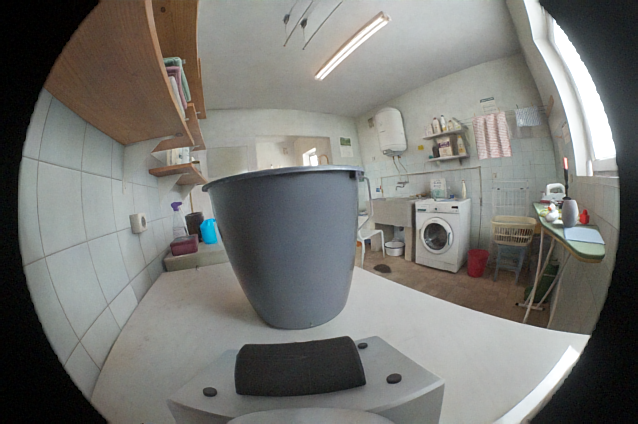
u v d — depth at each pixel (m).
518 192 1.261
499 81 1.091
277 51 1.390
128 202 0.388
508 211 1.406
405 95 2.434
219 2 0.592
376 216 2.764
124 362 0.105
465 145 1.811
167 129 0.378
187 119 0.739
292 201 0.222
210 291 0.431
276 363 0.055
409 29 1.031
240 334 0.269
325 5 0.834
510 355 0.093
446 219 1.735
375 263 2.474
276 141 4.803
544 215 0.408
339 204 0.255
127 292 0.281
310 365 0.054
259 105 2.569
